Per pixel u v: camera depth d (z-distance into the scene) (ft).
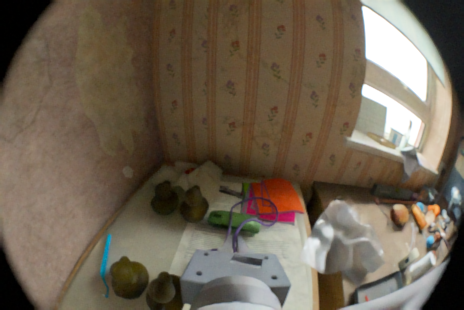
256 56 1.128
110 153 1.079
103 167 1.012
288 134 1.478
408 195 1.113
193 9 0.909
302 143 1.491
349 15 0.552
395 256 0.561
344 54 0.858
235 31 1.019
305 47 0.960
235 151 1.729
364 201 1.289
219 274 0.387
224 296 0.235
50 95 0.367
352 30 0.656
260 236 1.045
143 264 0.767
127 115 1.206
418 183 1.118
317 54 0.962
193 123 1.645
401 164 1.170
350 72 0.937
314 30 0.827
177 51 1.210
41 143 0.383
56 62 0.297
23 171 0.235
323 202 1.340
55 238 0.446
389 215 1.012
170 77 1.386
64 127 0.564
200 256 0.490
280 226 1.120
